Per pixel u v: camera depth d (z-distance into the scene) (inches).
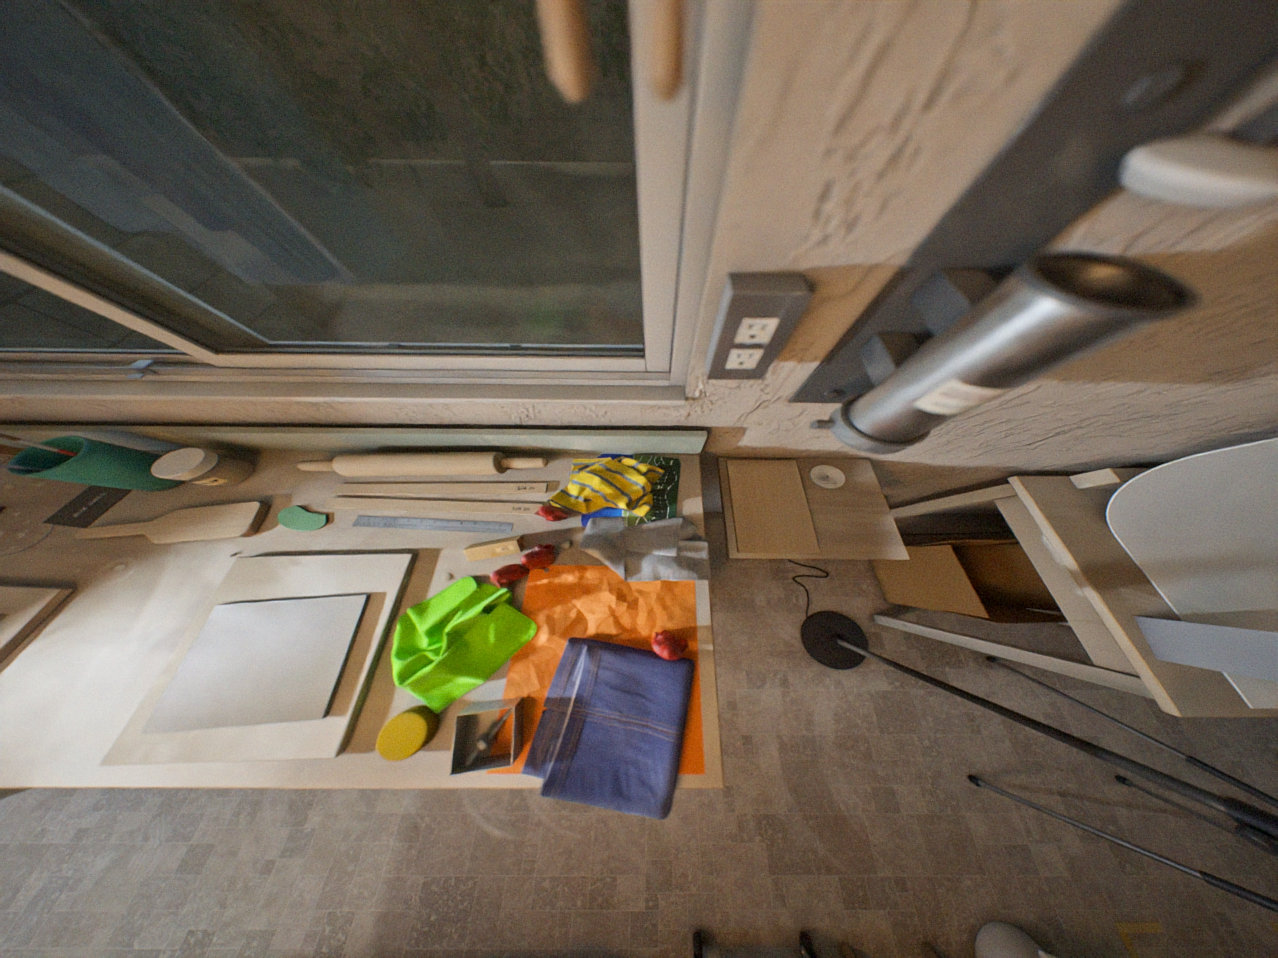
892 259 9.17
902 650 44.86
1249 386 15.55
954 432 21.22
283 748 13.85
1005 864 34.23
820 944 31.32
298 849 34.33
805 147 6.71
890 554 22.17
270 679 14.93
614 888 33.09
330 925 31.66
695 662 16.10
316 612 16.47
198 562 18.52
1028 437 21.98
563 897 32.74
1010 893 33.16
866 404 11.19
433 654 15.43
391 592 17.30
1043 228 8.12
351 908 32.24
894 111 6.16
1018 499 28.95
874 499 24.44
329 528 19.71
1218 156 4.58
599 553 18.20
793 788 37.24
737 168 7.07
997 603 42.11
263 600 17.02
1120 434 21.37
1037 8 5.01
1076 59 5.45
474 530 19.69
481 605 16.23
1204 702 19.66
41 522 19.74
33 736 14.35
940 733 40.03
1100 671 23.23
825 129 6.43
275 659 15.35
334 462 19.73
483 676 15.45
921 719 40.76
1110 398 16.75
